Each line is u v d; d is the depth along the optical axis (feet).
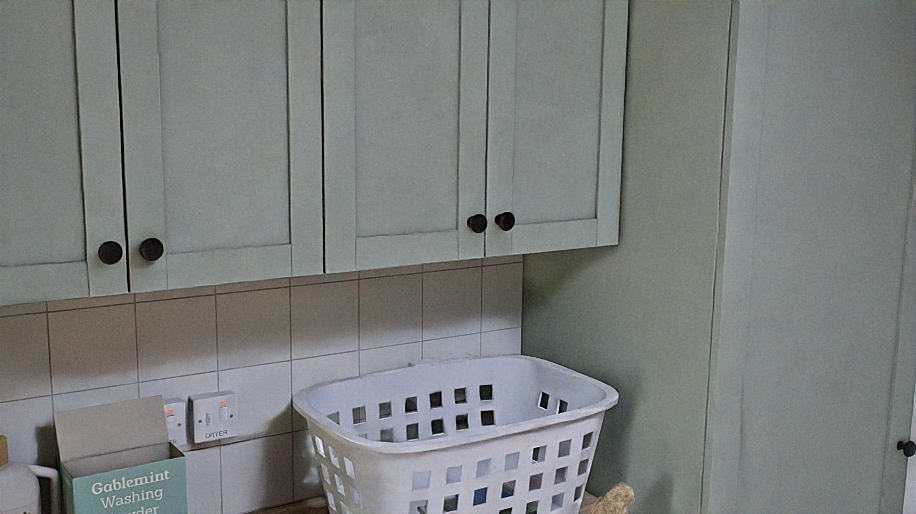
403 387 6.799
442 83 5.698
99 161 4.765
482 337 7.411
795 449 6.468
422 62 5.610
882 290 6.677
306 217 5.365
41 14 4.555
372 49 5.438
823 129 6.116
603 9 6.201
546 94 6.086
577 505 6.368
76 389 5.933
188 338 6.240
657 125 6.173
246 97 5.115
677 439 6.253
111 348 6.002
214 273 5.149
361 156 5.506
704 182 5.880
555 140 6.176
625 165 6.451
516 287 7.500
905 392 6.954
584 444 6.569
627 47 6.343
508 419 7.138
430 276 7.091
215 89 5.026
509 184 6.018
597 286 6.791
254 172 5.201
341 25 5.294
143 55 4.792
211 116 5.037
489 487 5.839
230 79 5.057
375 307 6.899
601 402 6.195
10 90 4.539
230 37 5.023
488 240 6.003
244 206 5.202
